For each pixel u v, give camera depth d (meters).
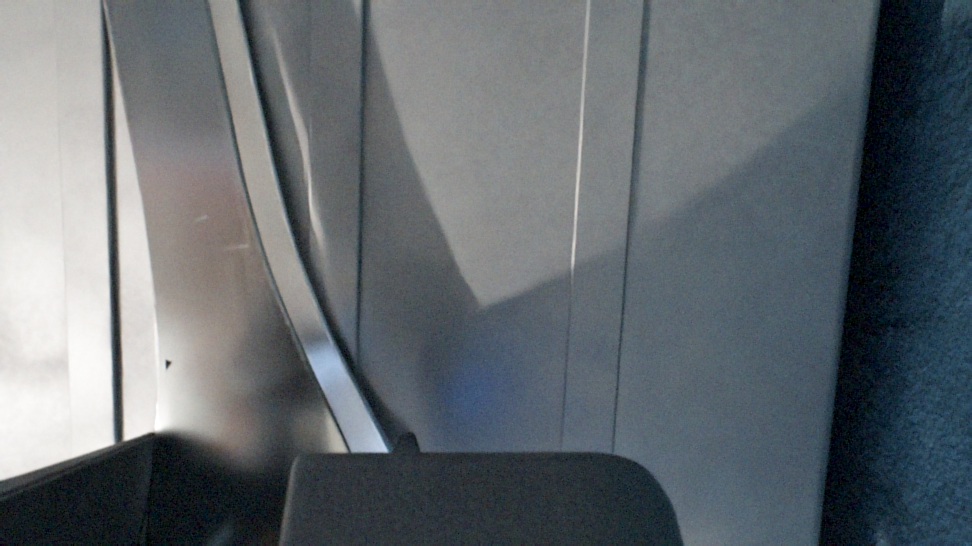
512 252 0.151
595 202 0.146
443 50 0.147
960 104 0.144
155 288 0.134
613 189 0.146
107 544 0.123
